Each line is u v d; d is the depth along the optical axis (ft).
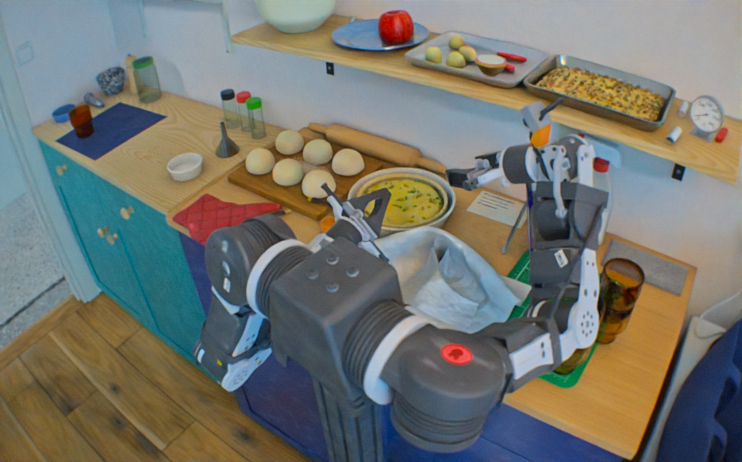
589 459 2.738
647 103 2.823
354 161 4.275
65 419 5.880
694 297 3.618
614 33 3.031
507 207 4.059
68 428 5.780
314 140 4.487
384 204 3.264
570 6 3.109
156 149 5.104
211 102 5.883
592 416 2.638
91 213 5.903
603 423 2.596
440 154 4.407
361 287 1.882
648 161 3.345
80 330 7.074
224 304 2.360
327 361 1.895
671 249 3.559
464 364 1.699
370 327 1.835
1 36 5.030
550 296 2.273
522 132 3.842
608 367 2.878
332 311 1.803
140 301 6.315
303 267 1.968
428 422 1.681
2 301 7.508
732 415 2.869
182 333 5.994
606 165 3.342
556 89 2.926
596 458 2.698
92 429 5.801
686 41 2.764
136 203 4.770
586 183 2.244
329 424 2.533
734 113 2.791
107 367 6.573
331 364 1.885
